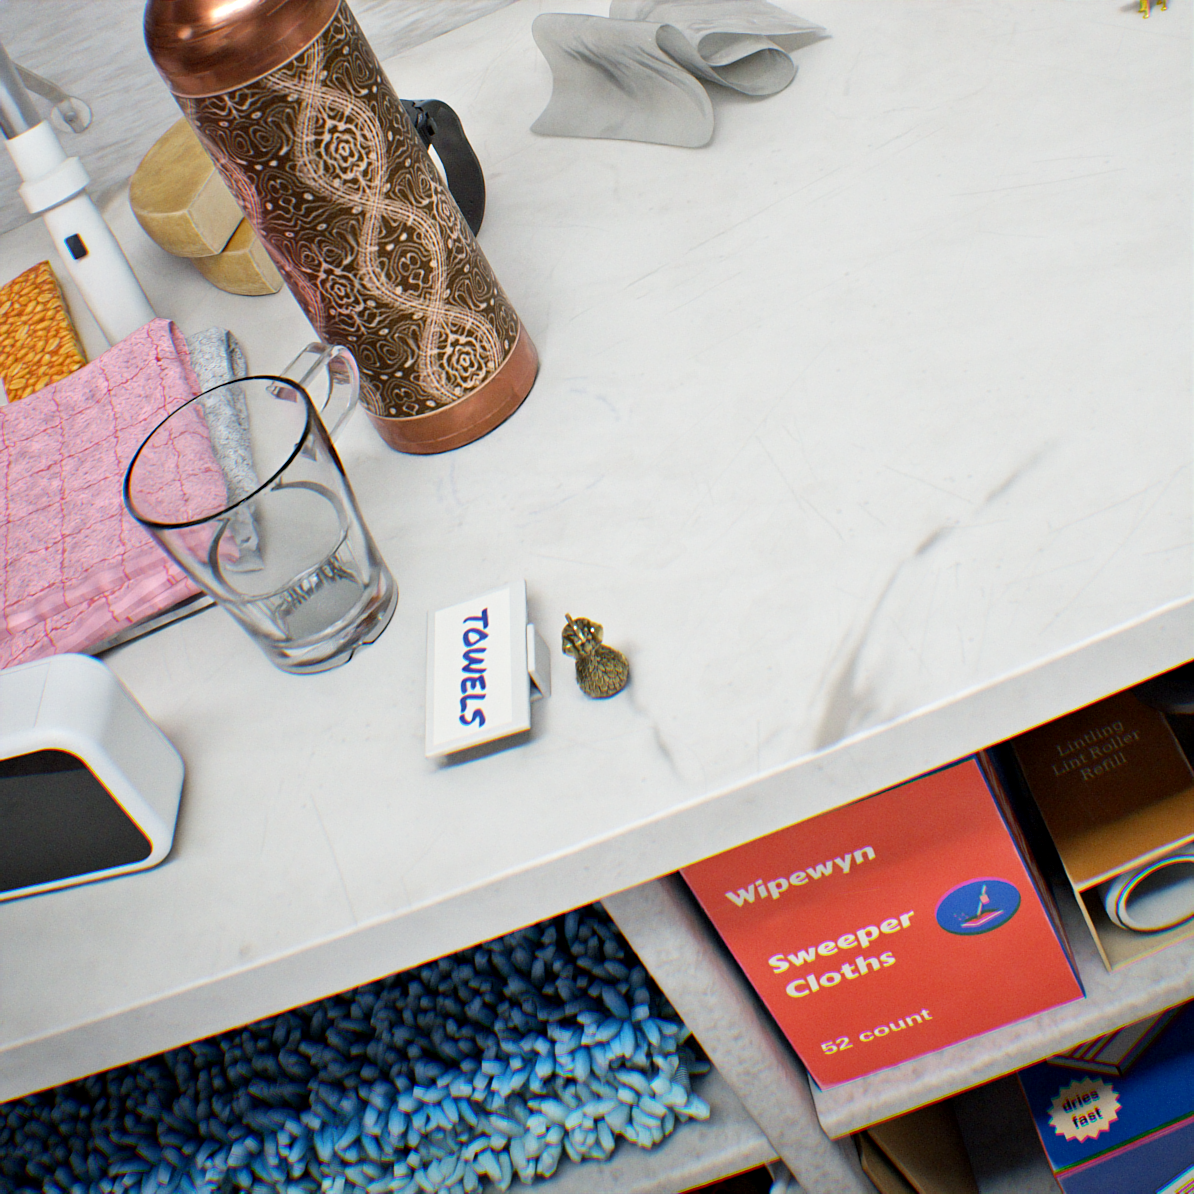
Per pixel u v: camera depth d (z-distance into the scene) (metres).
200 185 1.091
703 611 0.818
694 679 0.792
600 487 0.895
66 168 1.044
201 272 1.123
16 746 0.776
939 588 0.780
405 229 0.897
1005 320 0.877
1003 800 0.861
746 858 0.829
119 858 0.810
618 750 0.779
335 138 0.868
